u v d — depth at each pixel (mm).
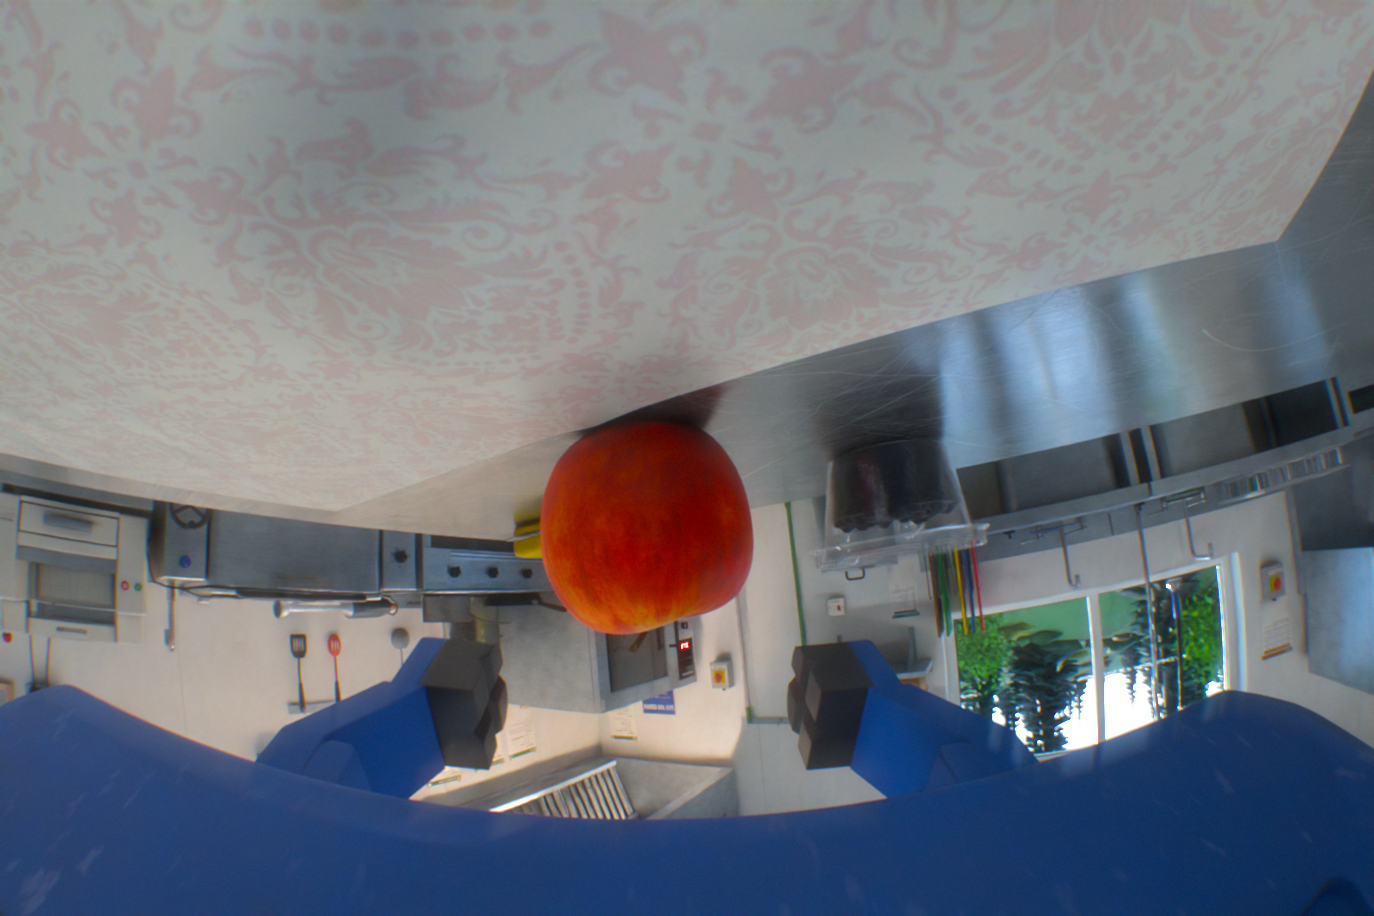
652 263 82
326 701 1838
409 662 79
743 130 56
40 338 53
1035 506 1737
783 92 51
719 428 174
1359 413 952
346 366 99
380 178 54
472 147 53
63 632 788
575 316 95
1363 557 910
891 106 52
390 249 68
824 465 245
